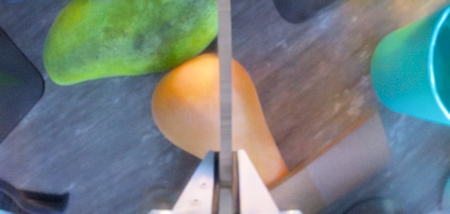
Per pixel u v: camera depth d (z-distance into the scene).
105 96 0.282
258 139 0.216
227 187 0.110
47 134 0.282
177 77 0.217
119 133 0.274
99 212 0.263
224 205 0.111
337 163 0.223
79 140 0.277
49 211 0.248
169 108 0.212
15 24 0.307
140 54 0.238
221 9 0.109
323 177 0.223
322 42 0.266
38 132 0.283
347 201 0.237
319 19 0.269
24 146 0.283
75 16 0.246
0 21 0.309
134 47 0.235
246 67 0.271
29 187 0.274
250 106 0.213
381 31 0.260
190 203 0.091
